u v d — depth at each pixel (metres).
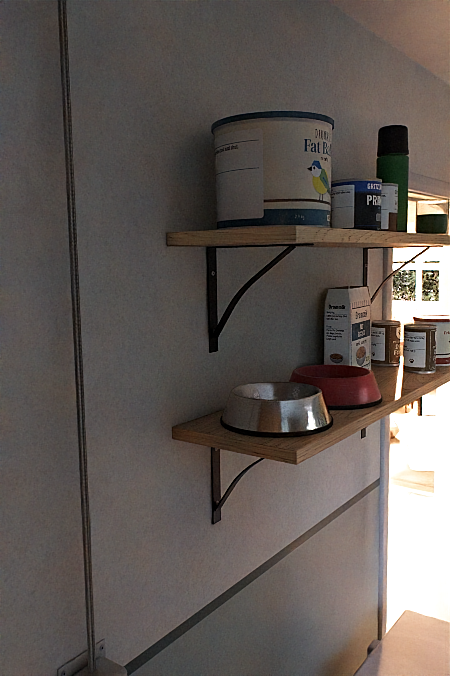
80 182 0.860
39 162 0.805
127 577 0.982
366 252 1.627
